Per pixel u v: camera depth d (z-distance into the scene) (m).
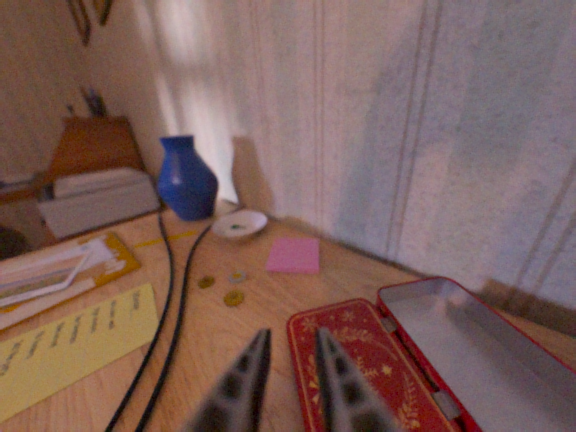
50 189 0.824
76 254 0.366
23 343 0.215
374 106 0.256
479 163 0.206
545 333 0.189
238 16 0.360
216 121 0.523
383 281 0.264
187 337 0.210
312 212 0.391
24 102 1.427
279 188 0.436
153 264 0.332
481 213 0.217
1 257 1.512
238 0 0.349
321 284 0.266
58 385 0.176
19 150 1.460
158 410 0.156
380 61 0.236
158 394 0.164
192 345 0.202
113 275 0.306
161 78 0.671
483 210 0.215
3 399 0.168
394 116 0.244
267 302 0.245
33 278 0.307
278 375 0.173
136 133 1.143
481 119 0.195
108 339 0.213
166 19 0.530
